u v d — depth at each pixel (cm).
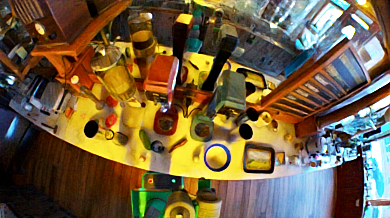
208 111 62.3
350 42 18.5
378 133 72.1
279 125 94.9
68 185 96.2
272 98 66.9
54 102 50.0
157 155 67.6
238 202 141.2
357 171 130.7
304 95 56.0
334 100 51.6
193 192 138.5
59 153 108.8
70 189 95.0
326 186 173.9
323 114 73.2
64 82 50.8
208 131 77.0
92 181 112.2
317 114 75.3
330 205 151.8
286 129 95.1
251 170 73.9
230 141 80.2
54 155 104.1
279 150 85.0
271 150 82.6
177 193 28.4
